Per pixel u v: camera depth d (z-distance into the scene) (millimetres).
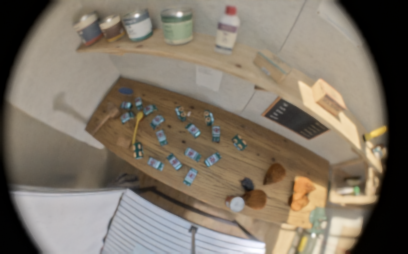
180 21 265
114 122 774
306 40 223
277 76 272
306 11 148
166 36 320
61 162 584
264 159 682
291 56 305
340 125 244
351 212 518
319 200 545
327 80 276
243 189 620
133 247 598
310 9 136
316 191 575
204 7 287
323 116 253
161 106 818
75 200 346
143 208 725
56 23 223
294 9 166
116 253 557
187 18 265
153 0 292
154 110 776
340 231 531
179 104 824
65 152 613
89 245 437
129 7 328
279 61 266
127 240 617
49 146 465
